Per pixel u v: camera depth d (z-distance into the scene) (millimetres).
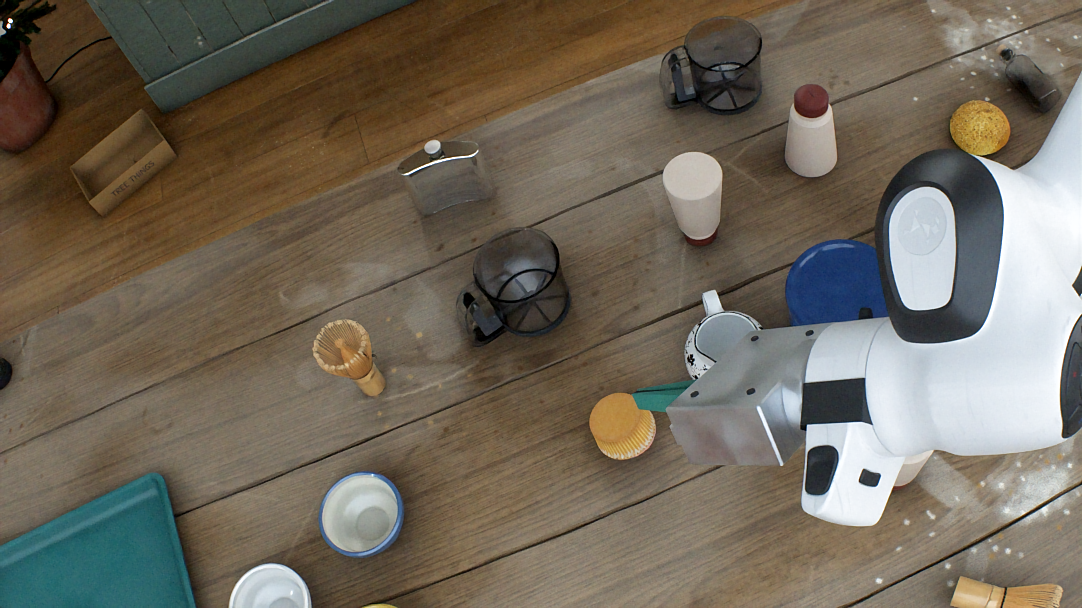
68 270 2404
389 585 974
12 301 2399
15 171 2667
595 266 1114
